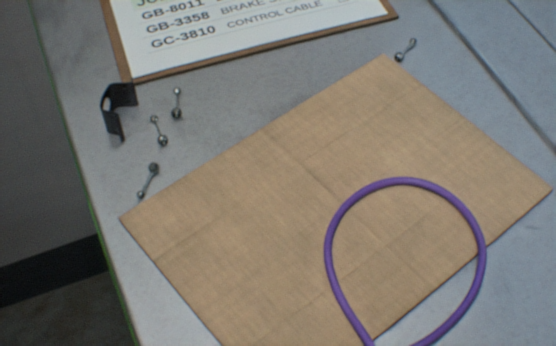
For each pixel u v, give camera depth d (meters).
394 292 0.452
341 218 0.483
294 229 0.482
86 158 0.526
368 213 0.488
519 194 0.495
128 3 0.623
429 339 0.430
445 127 0.532
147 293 0.459
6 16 1.029
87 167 0.521
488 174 0.506
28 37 1.071
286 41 0.591
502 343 0.433
